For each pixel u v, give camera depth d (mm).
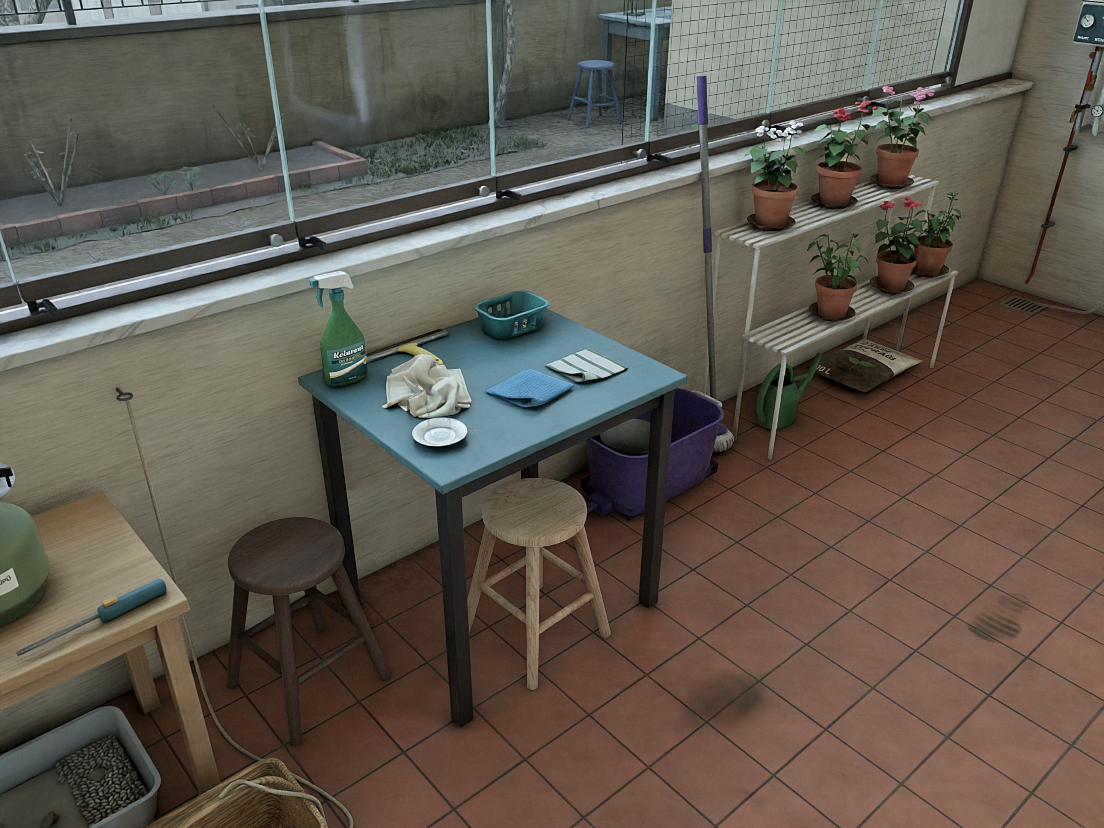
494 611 2569
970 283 4650
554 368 2253
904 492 3080
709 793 2071
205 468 2209
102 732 2139
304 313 2222
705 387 3375
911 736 2213
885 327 4195
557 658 2418
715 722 2242
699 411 3131
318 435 2293
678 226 3011
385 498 2627
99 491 2057
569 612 2355
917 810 2040
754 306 3484
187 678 1816
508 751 2163
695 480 3065
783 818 2019
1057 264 4396
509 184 2593
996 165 4358
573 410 2091
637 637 2487
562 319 2514
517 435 1997
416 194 2407
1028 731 2231
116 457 2052
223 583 2373
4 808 1988
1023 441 3363
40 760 2064
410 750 2164
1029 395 3659
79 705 2236
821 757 2158
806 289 3680
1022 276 4537
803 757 2157
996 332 4157
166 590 1729
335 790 2070
